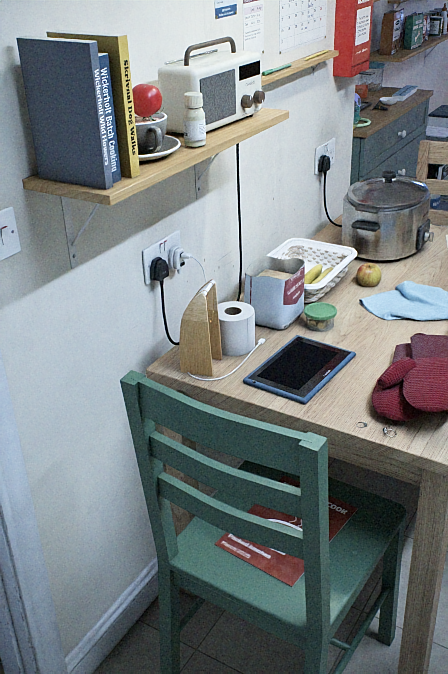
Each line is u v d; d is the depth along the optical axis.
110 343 1.673
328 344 1.812
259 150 2.058
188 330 1.680
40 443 1.545
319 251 2.220
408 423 1.544
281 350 1.794
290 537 1.344
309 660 1.488
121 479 1.845
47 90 1.233
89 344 1.608
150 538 2.042
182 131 1.535
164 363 1.781
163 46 1.589
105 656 1.946
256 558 1.621
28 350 1.448
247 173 2.030
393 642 1.963
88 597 1.843
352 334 1.873
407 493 2.455
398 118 3.463
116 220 1.588
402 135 3.496
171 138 1.466
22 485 1.500
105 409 1.716
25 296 1.407
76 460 1.666
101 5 1.401
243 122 1.637
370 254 2.224
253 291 1.882
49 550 1.659
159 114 1.432
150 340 1.810
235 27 1.811
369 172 3.304
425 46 4.158
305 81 2.201
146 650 1.965
